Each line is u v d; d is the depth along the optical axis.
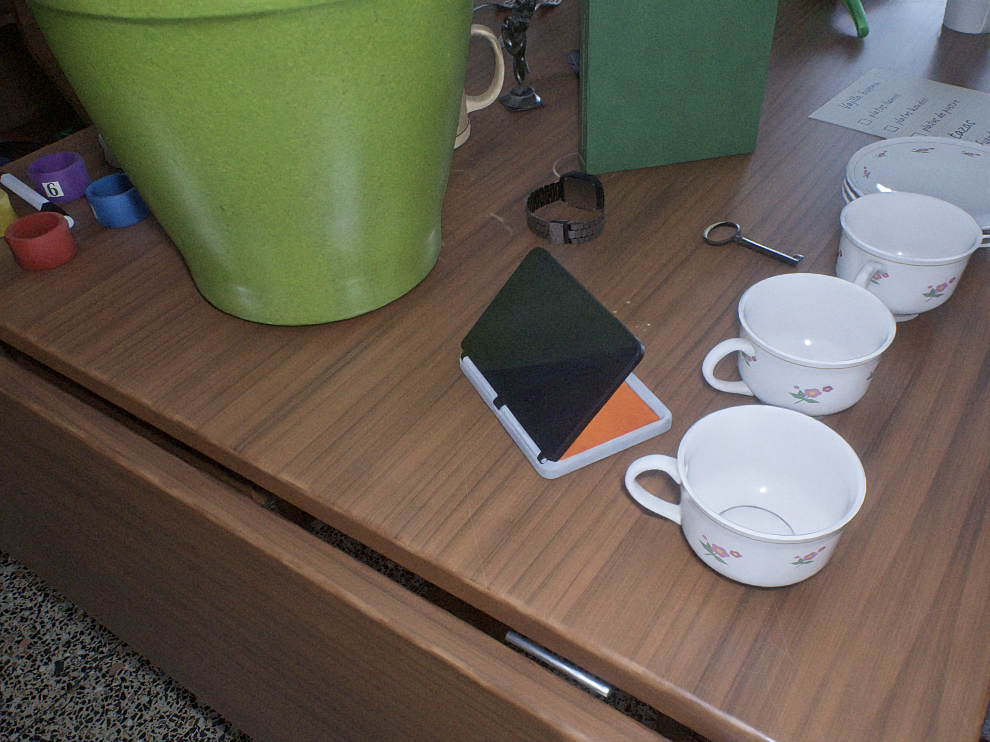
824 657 0.395
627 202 0.714
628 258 0.651
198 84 0.442
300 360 0.578
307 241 0.533
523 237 0.681
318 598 0.488
